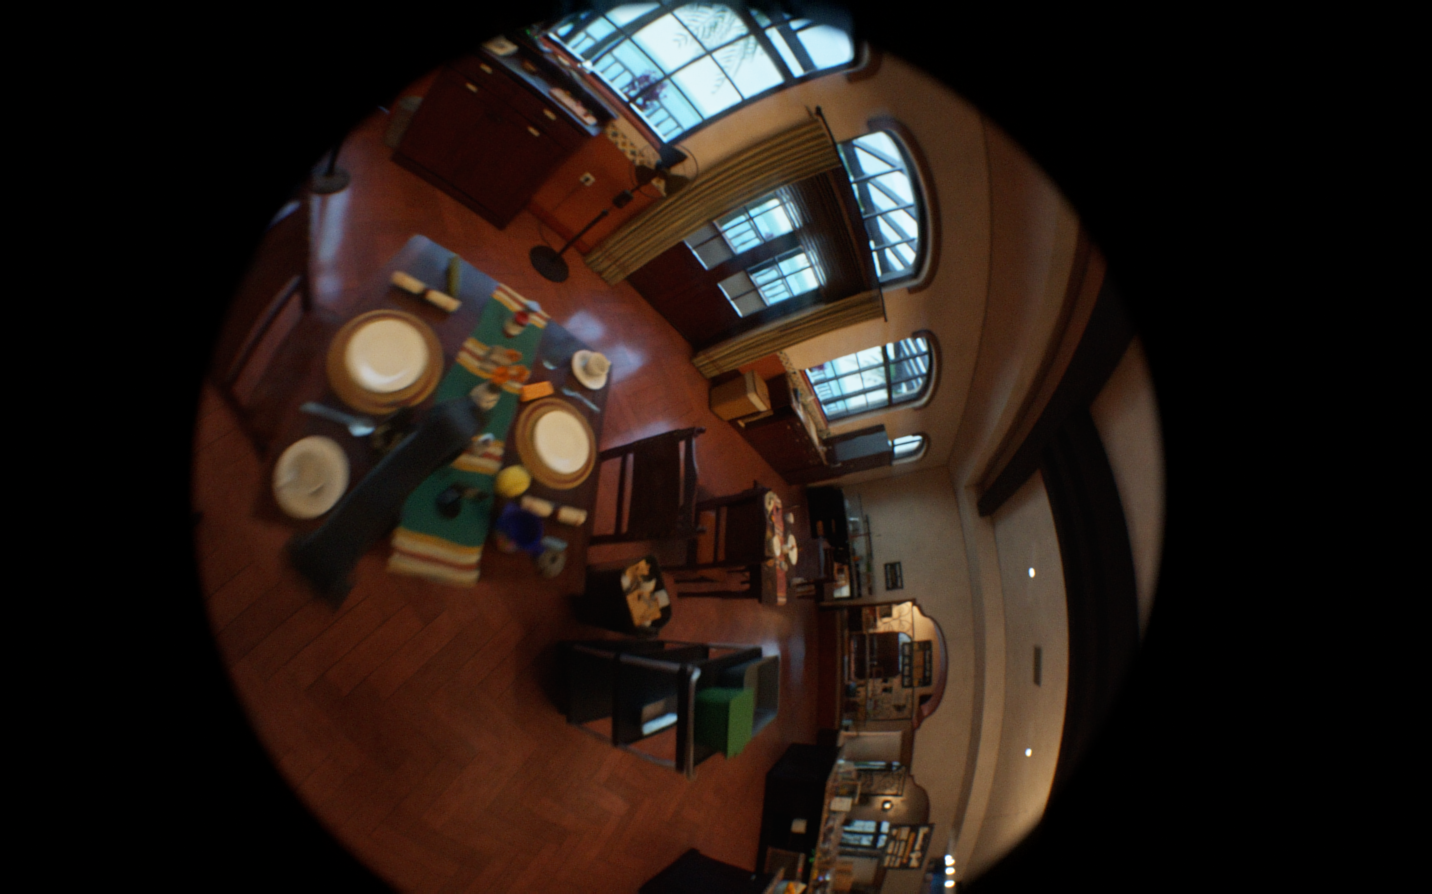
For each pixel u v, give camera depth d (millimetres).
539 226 1866
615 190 1714
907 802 5048
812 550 3164
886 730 6555
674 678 1512
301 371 462
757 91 986
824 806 2556
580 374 1048
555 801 1170
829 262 2249
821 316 2631
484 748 1020
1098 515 1125
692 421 3244
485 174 1129
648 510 1235
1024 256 1086
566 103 834
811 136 1158
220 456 347
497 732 1105
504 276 1594
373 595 858
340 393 423
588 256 2247
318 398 379
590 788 1370
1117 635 710
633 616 1416
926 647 4668
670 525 1149
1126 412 733
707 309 3137
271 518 279
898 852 1936
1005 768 2156
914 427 4543
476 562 658
